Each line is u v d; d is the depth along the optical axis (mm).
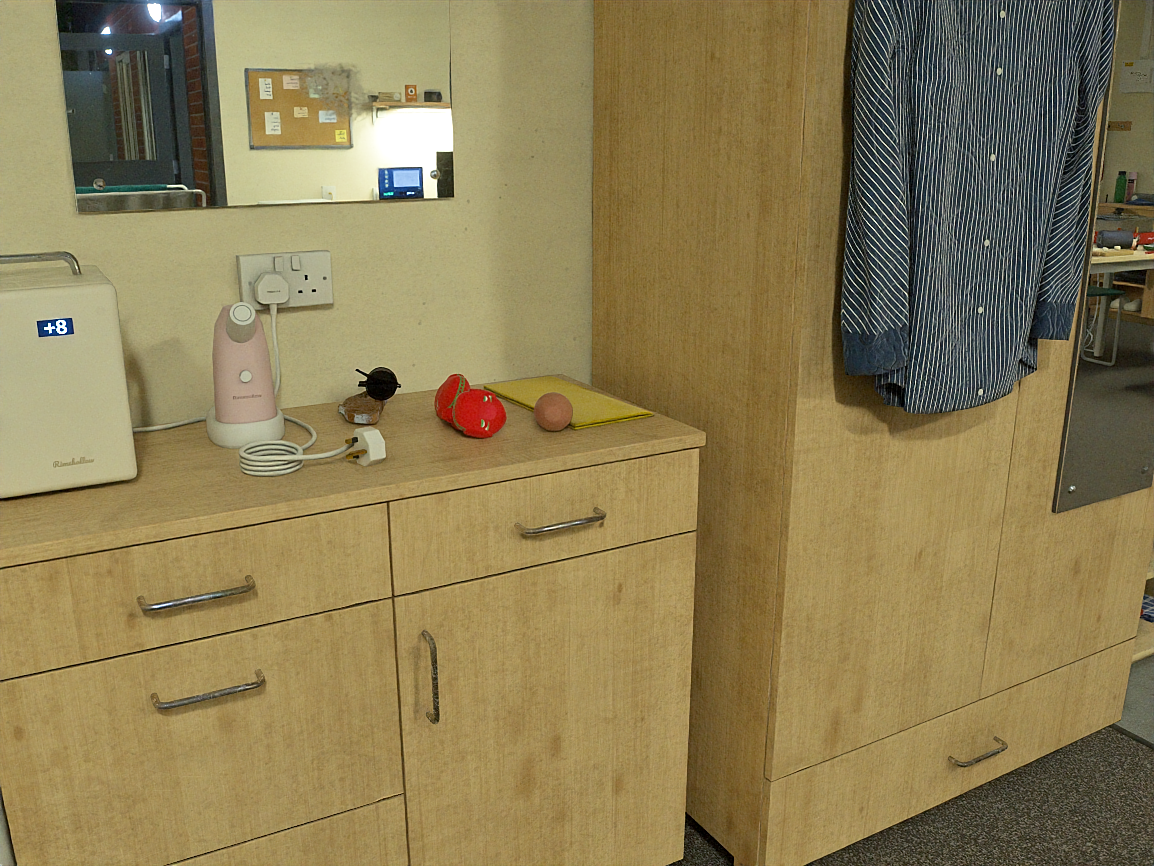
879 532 1634
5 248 1454
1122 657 2119
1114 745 2211
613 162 1811
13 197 1443
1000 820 1971
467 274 1824
